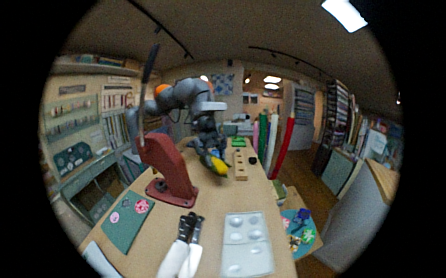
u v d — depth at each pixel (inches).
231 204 10.87
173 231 6.16
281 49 43.53
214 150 26.21
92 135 19.34
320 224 13.45
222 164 12.73
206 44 49.66
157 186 11.18
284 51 44.77
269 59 66.51
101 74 16.40
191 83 11.82
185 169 10.56
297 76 76.07
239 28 30.69
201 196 12.23
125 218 4.57
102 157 20.95
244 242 5.31
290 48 37.57
